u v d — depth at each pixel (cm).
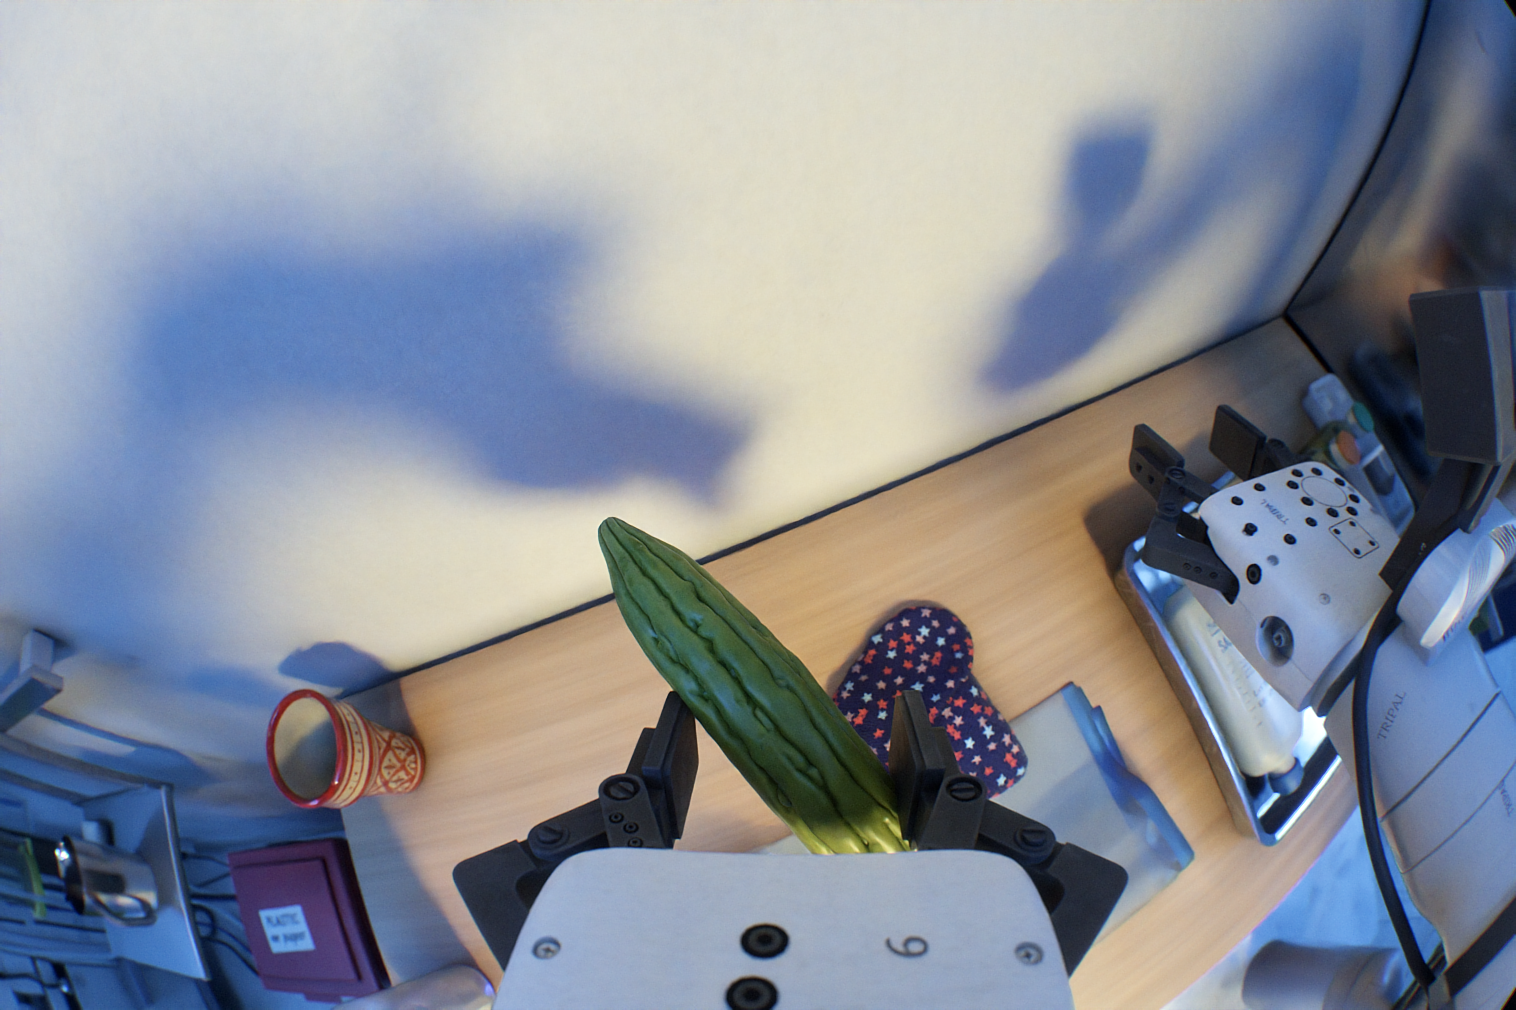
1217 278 36.3
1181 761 31.1
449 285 17.1
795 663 16.8
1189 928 24.5
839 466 39.4
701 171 17.2
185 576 21.3
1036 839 10.3
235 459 18.0
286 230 12.4
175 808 58.0
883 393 33.5
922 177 20.3
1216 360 47.2
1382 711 9.0
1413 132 16.9
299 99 9.4
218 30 6.2
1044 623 37.8
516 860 11.0
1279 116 19.9
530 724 38.3
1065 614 37.8
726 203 18.7
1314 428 41.9
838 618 39.9
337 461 21.1
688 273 21.0
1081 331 35.7
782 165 18.0
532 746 37.5
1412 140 17.7
